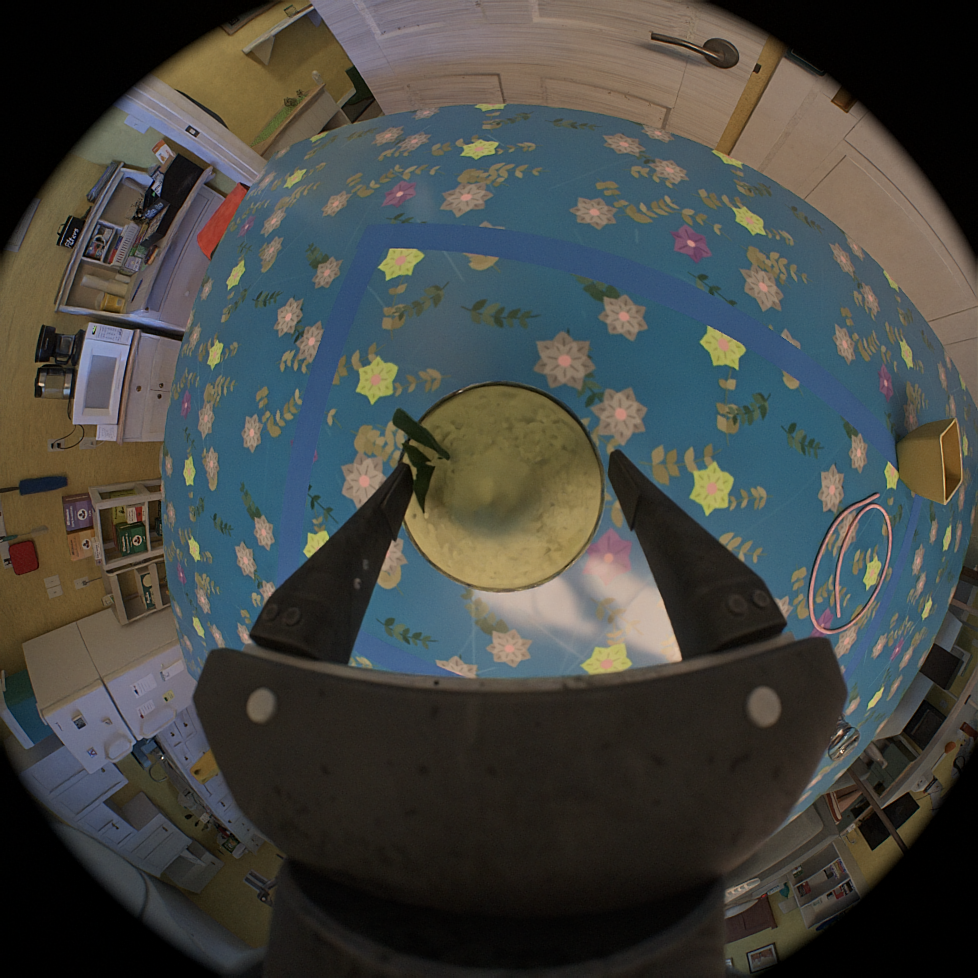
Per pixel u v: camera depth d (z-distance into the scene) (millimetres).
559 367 246
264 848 1846
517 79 238
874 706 186
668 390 231
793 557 221
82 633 642
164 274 647
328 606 59
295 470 311
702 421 228
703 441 230
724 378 217
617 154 188
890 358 143
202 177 418
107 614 890
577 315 236
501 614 287
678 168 176
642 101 207
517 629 286
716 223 184
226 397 324
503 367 255
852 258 130
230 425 327
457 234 241
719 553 55
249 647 52
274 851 1888
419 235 248
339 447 296
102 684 555
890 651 178
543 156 206
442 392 268
